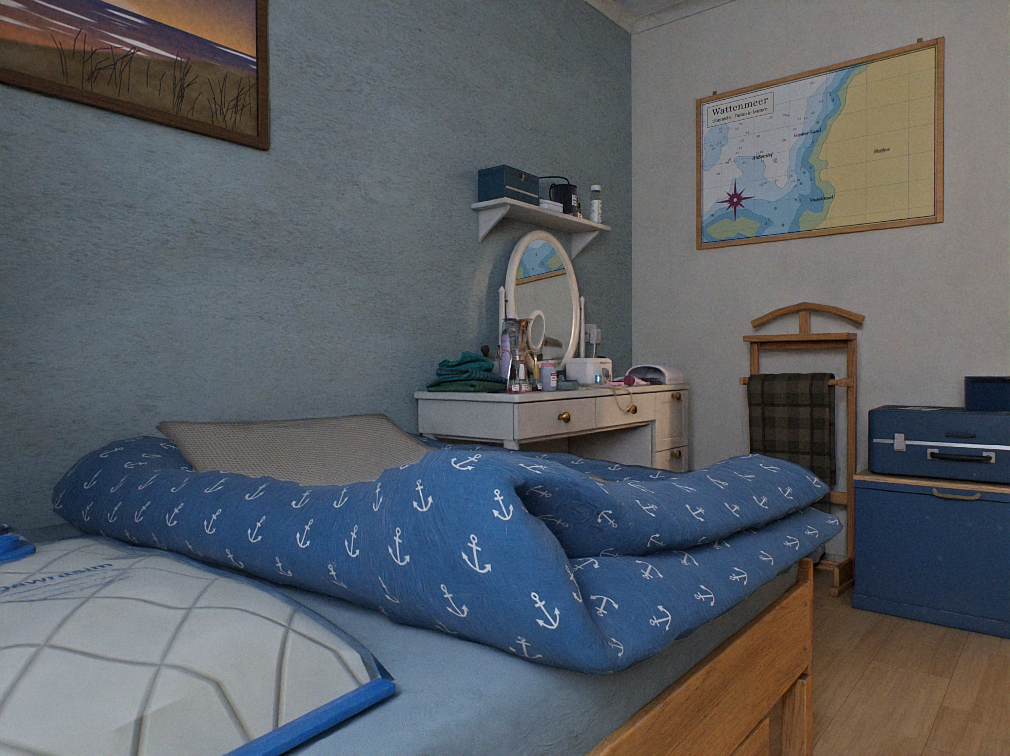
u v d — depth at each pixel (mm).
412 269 2287
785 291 2960
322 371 2017
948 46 2575
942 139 2574
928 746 1542
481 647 797
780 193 2953
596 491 798
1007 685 1827
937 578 2249
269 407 1885
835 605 2431
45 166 1472
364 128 2129
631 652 734
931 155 2605
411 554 753
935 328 2617
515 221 2706
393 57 2218
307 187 1973
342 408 2073
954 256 2575
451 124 2425
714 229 3138
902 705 1725
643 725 885
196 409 1728
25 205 1444
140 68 1608
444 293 2404
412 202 2285
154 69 1632
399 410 2248
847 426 2658
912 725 1631
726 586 911
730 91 3071
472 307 2516
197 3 1711
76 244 1518
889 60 2687
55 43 1474
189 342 1713
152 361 1645
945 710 1700
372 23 2151
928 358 2634
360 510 838
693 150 3207
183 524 1041
